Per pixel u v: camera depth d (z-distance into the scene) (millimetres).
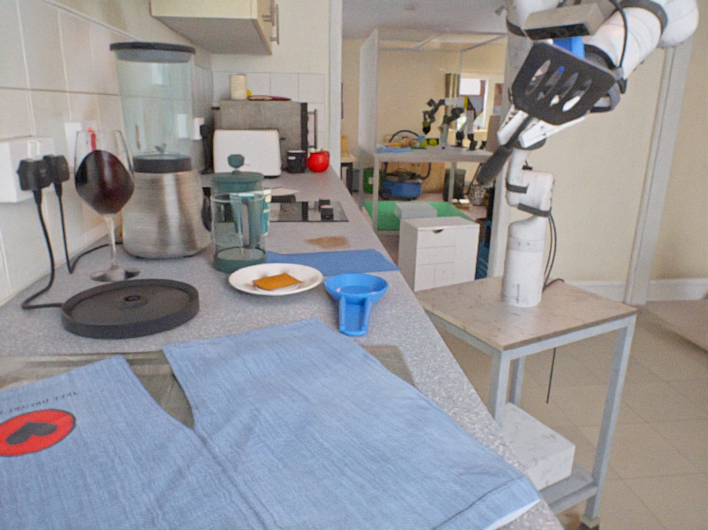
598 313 1248
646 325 3020
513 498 386
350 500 389
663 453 1879
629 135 3097
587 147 3090
